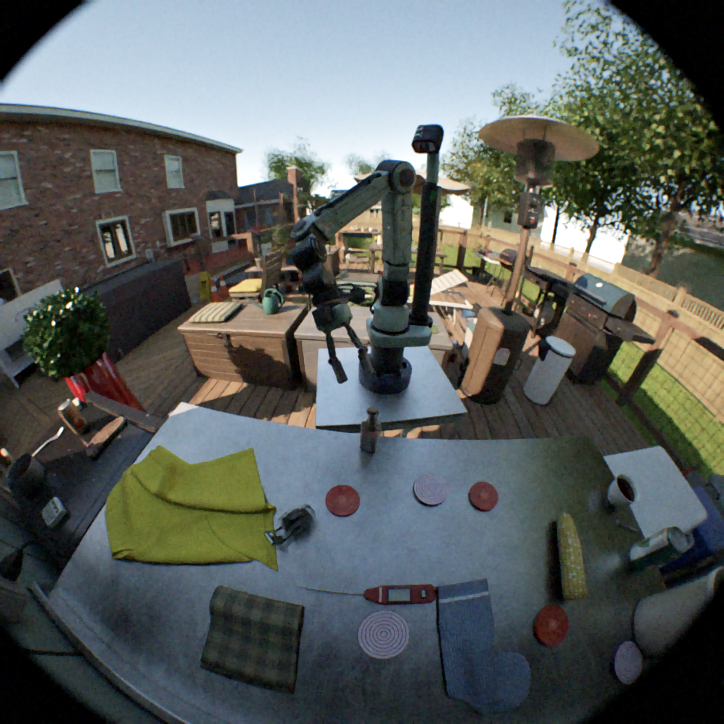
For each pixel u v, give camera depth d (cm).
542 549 26.9
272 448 51.6
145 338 282.9
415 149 40.9
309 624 21.6
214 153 825.0
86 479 36.4
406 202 41.1
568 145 78.9
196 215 828.9
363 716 9.4
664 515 24.3
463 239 558.1
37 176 188.9
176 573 24.8
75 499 30.8
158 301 301.1
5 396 142.9
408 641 18.9
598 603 14.2
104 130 303.1
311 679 14.2
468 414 174.6
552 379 158.9
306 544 33.6
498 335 151.1
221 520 35.1
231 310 195.3
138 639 12.8
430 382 73.4
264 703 10.2
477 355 172.5
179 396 188.9
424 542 33.2
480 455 48.2
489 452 48.6
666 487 30.3
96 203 388.3
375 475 46.2
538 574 23.3
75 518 27.1
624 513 25.6
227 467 45.8
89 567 19.0
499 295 446.2
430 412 62.6
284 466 47.7
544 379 164.4
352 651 18.1
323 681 14.0
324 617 22.8
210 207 915.1
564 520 28.0
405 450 51.4
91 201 369.7
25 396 153.5
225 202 963.4
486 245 533.4
